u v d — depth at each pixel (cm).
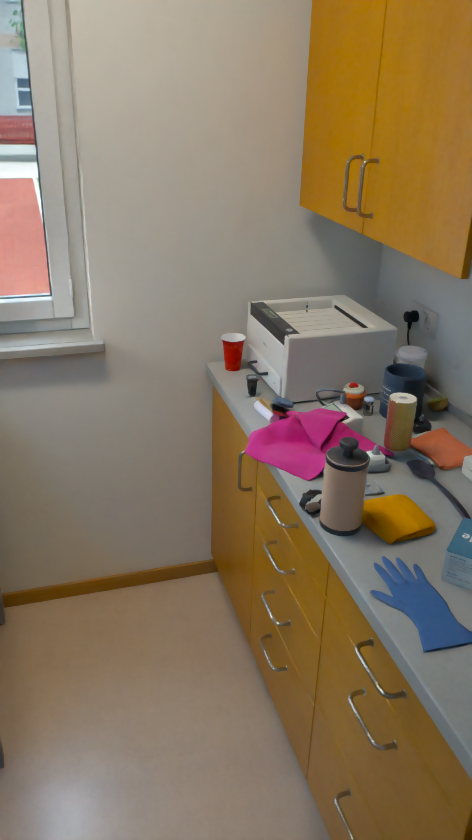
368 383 206.2
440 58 136.3
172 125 196.5
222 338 218.9
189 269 216.5
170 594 259.8
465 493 159.8
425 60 141.2
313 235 223.0
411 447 176.4
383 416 194.8
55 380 220.1
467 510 153.5
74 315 222.6
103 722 207.9
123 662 229.3
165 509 253.8
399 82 151.6
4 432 223.0
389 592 128.3
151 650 234.3
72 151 203.2
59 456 232.3
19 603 252.2
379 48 158.2
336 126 183.7
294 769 195.1
